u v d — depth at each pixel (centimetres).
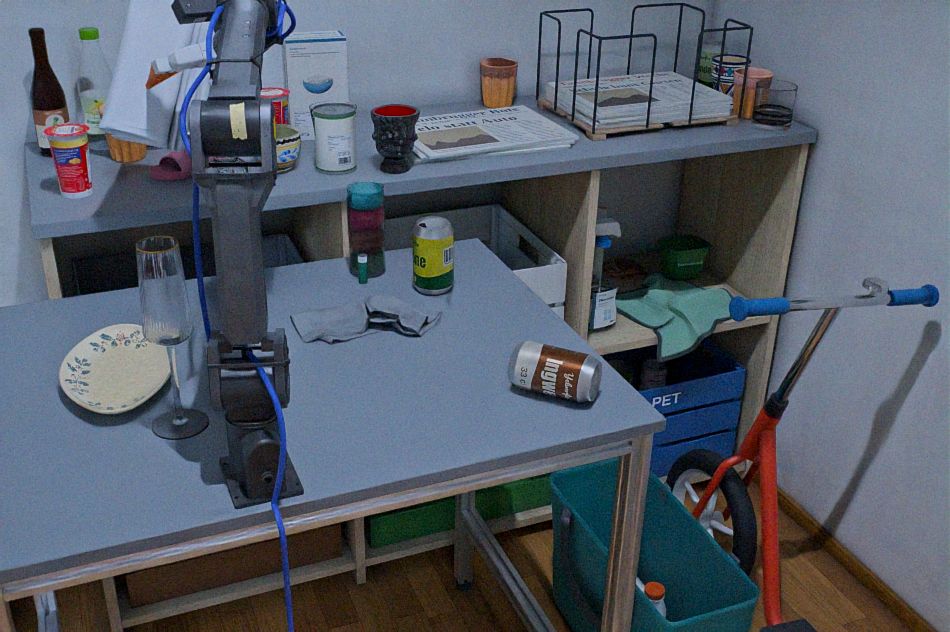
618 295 239.6
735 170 237.0
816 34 211.0
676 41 241.2
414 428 131.8
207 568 206.7
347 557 218.7
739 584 183.9
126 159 186.2
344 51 194.6
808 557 230.9
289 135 186.3
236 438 117.2
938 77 184.0
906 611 211.8
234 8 122.9
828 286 219.9
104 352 145.6
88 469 122.6
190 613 211.5
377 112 182.7
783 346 237.4
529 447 128.5
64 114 186.2
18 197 199.5
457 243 184.6
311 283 168.8
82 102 186.1
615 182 251.9
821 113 213.4
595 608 195.1
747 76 214.4
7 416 132.2
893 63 193.2
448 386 141.1
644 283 242.9
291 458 125.4
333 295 165.1
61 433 129.1
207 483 120.6
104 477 121.2
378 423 132.6
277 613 212.0
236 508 116.4
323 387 140.1
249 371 114.6
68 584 111.9
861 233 208.2
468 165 189.3
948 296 189.9
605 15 231.2
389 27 213.3
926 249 193.0
